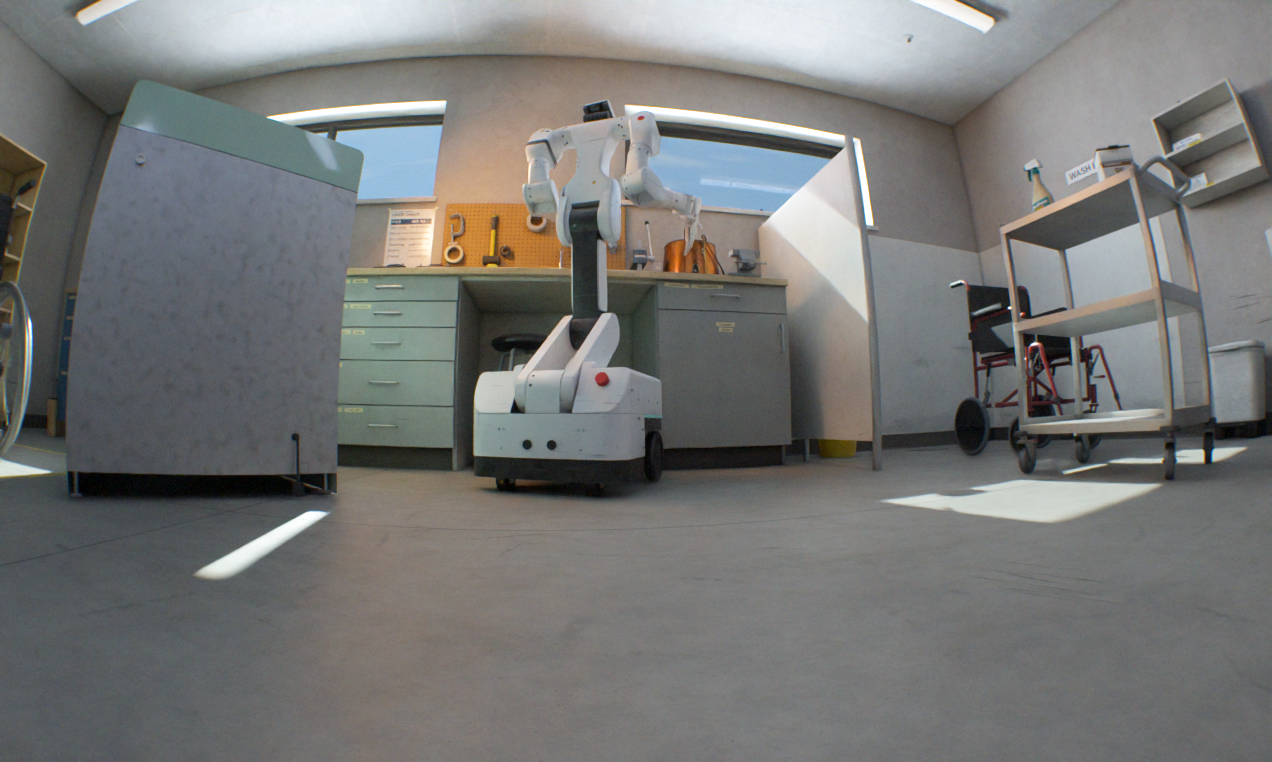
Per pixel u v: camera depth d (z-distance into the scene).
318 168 1.251
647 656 0.424
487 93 3.088
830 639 0.432
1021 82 2.808
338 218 1.315
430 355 2.193
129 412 0.806
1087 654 0.278
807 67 3.233
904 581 0.575
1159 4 1.402
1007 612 0.412
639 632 0.482
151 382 0.859
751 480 1.844
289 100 2.869
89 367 0.722
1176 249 1.776
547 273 2.286
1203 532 0.434
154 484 1.032
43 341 2.201
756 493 1.497
